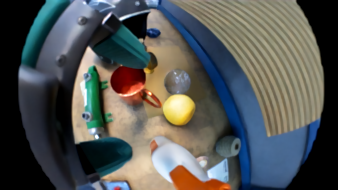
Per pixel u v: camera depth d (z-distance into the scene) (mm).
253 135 201
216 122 289
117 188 97
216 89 329
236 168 206
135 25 297
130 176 140
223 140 220
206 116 289
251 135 210
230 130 288
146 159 182
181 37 479
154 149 112
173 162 76
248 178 125
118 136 190
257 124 191
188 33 400
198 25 364
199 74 370
